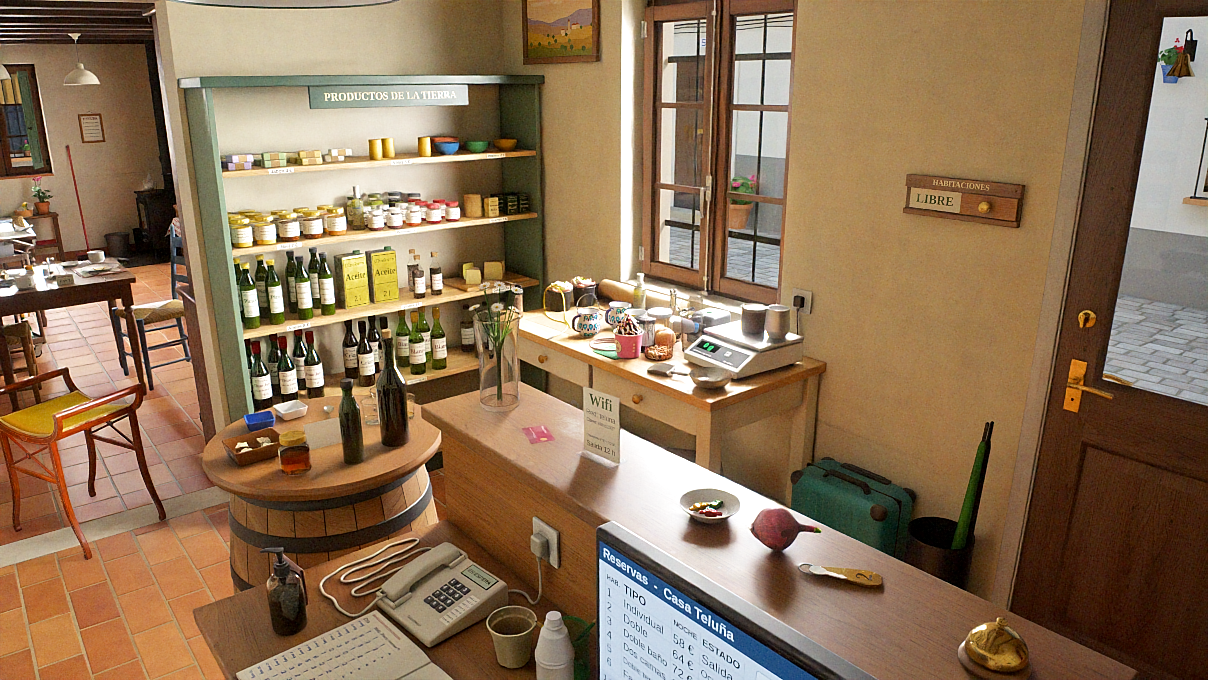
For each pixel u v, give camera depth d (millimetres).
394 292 3700
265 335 3597
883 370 2708
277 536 1934
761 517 1311
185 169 3277
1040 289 2252
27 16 5412
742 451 3293
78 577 3076
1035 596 2432
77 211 8979
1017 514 2416
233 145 3326
